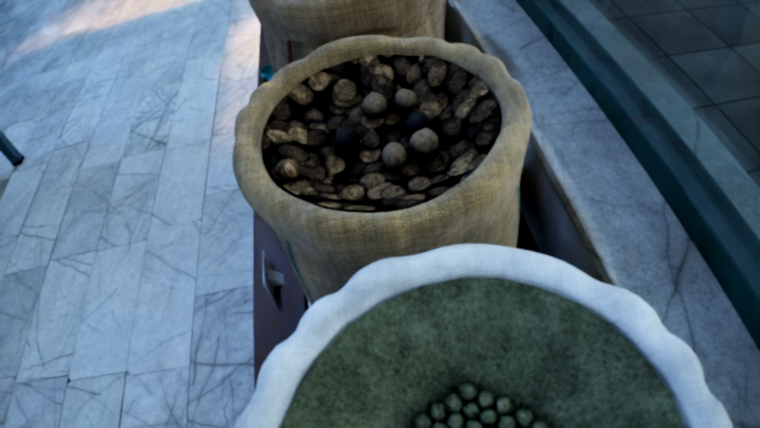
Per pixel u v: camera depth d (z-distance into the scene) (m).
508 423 0.370
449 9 1.318
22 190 1.590
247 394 1.022
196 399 1.026
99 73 2.050
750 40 1.626
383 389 0.394
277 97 0.667
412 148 0.602
